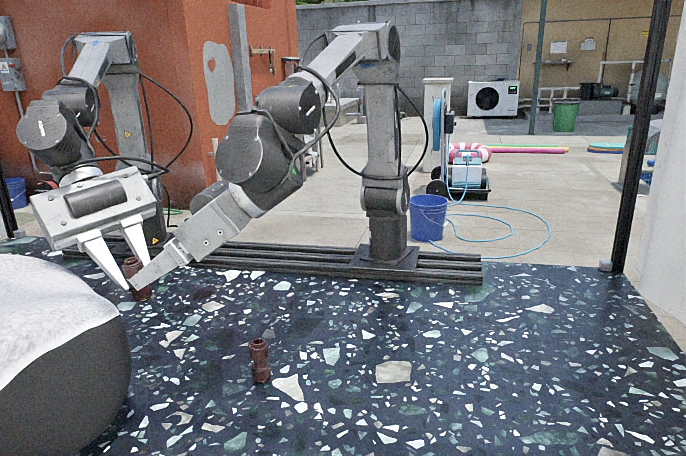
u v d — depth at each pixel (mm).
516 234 3514
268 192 546
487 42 9539
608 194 4401
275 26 5502
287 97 547
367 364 678
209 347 730
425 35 9764
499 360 677
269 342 738
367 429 560
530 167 5510
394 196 894
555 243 3328
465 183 4320
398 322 782
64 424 485
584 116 8882
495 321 775
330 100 9619
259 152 489
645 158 5768
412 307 827
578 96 9475
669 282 776
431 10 9586
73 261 1068
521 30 9330
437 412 583
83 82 701
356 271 939
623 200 888
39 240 1203
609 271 935
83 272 1009
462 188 4310
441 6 9520
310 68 593
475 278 891
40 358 455
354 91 10469
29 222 4132
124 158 663
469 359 682
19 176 4666
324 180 5232
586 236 3434
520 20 9278
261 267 984
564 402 593
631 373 641
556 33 9208
